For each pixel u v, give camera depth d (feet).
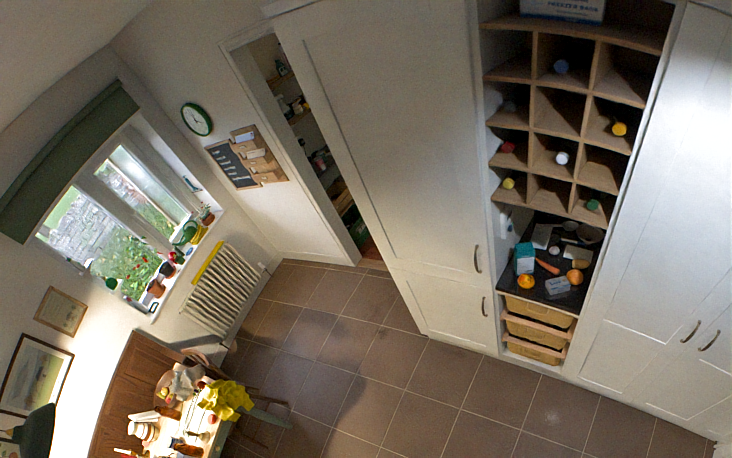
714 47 0.795
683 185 2.008
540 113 1.926
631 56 1.511
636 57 1.505
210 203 4.870
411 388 7.388
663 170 1.936
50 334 2.176
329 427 7.236
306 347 7.593
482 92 1.688
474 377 7.433
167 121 2.299
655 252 2.901
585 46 1.364
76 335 2.784
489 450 7.163
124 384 4.394
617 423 7.277
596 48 1.118
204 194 4.488
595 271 3.606
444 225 3.518
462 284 4.719
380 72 1.478
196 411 4.751
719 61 0.879
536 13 1.045
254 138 3.298
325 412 7.297
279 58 2.645
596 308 4.230
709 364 4.341
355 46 1.185
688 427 7.126
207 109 2.417
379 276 7.936
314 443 7.172
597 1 0.866
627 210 2.507
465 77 1.518
